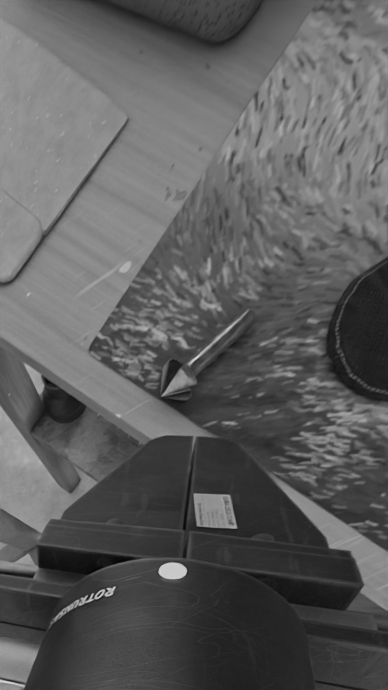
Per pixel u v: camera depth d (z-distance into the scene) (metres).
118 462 0.608
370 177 0.218
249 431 0.245
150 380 0.257
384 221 0.218
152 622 0.064
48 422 0.628
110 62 0.246
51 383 0.571
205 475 0.124
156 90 0.241
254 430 0.244
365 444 0.232
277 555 0.087
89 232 0.259
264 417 0.242
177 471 0.127
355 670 0.081
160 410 0.259
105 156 0.252
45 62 0.253
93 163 0.251
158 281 0.250
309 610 0.085
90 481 1.025
